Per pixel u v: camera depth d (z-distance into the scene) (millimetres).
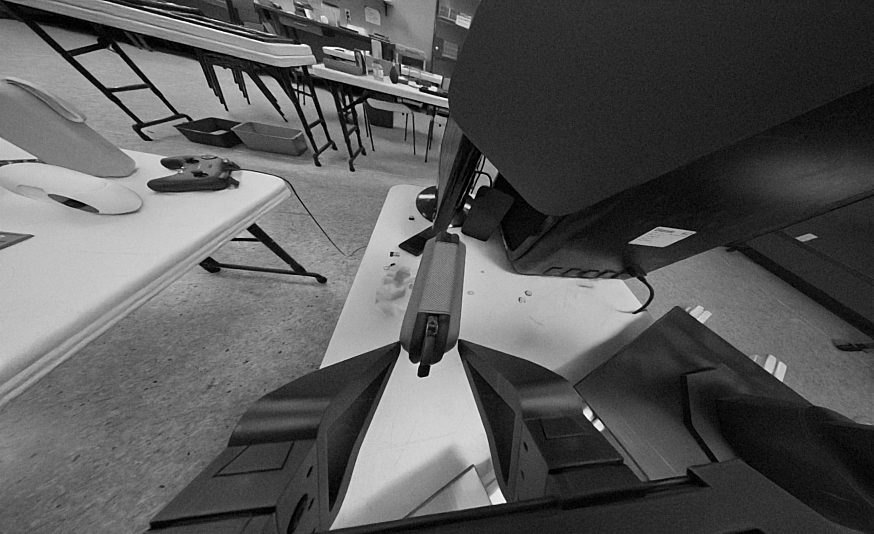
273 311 787
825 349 1360
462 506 168
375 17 2984
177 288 772
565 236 279
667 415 256
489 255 452
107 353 606
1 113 275
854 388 1164
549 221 283
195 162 415
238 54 1003
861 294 1638
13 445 466
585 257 334
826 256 1565
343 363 78
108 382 565
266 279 872
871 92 130
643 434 235
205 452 516
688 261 1838
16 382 200
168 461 495
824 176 193
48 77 1701
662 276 1566
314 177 1500
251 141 1523
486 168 2415
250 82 2813
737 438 236
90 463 470
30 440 475
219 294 789
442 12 2715
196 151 1414
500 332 324
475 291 372
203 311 737
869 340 1556
